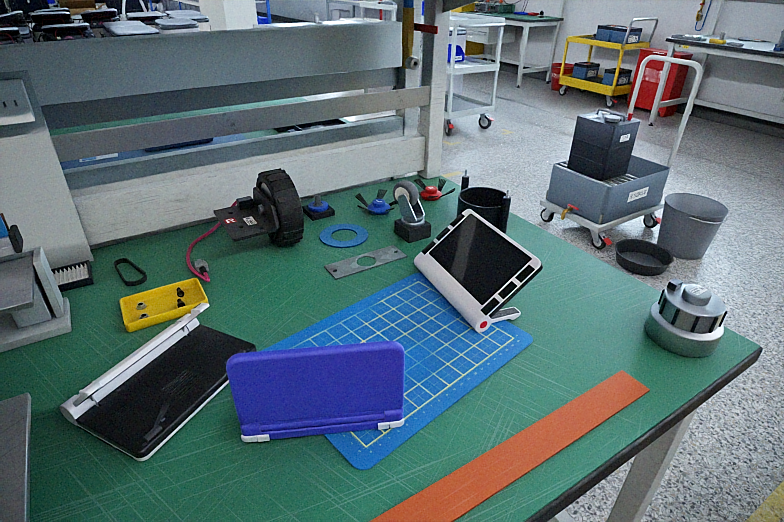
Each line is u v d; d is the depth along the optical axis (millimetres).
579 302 708
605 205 2277
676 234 2286
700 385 566
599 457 481
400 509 430
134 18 5509
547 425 512
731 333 648
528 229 906
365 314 676
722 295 2069
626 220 2416
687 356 608
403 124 1136
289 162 925
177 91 871
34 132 675
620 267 2261
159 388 536
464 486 450
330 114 919
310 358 444
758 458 1365
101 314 673
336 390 470
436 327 653
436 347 618
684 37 3908
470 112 3981
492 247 689
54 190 720
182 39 816
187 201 853
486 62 4034
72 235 762
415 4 1013
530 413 530
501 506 436
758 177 3293
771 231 2594
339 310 687
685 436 1434
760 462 1354
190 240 859
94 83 776
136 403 517
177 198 841
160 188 818
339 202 1003
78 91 769
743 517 1214
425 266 744
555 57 5875
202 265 756
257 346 620
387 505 437
